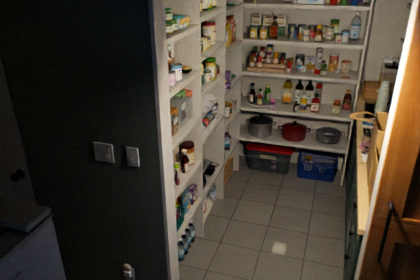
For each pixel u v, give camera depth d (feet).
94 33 5.918
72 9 5.861
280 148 13.633
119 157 6.799
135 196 7.071
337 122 13.438
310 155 14.135
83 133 6.822
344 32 11.341
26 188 7.915
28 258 2.420
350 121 12.124
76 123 6.776
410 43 4.515
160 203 6.955
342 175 12.977
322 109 12.812
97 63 6.126
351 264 7.605
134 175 6.867
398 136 4.989
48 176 7.557
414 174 5.173
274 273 9.579
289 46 12.858
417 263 5.719
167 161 6.718
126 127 6.478
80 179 7.322
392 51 11.965
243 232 10.996
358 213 6.757
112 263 8.063
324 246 10.442
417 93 4.702
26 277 2.425
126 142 6.611
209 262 9.940
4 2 6.184
